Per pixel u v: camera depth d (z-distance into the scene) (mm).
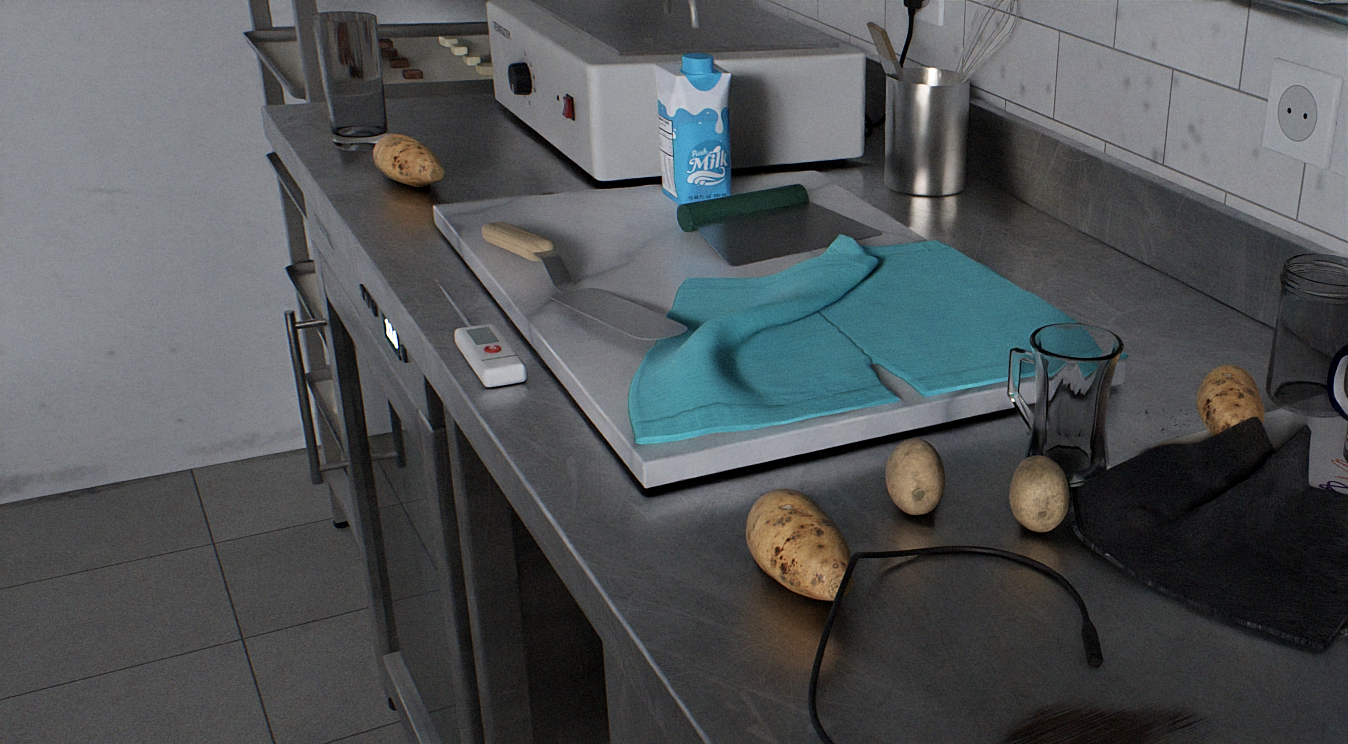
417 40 2194
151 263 2432
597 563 827
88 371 2434
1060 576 855
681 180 1375
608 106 1463
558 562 872
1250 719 748
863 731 709
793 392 1003
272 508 2498
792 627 786
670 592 807
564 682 1458
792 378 1026
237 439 2626
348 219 1333
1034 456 909
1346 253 1235
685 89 1336
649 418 944
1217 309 1328
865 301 1183
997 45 1580
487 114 1728
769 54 1570
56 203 2315
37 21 2210
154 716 1969
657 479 908
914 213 1517
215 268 2496
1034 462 898
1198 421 1091
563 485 908
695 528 874
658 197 1408
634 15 1677
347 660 2124
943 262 1293
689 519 884
